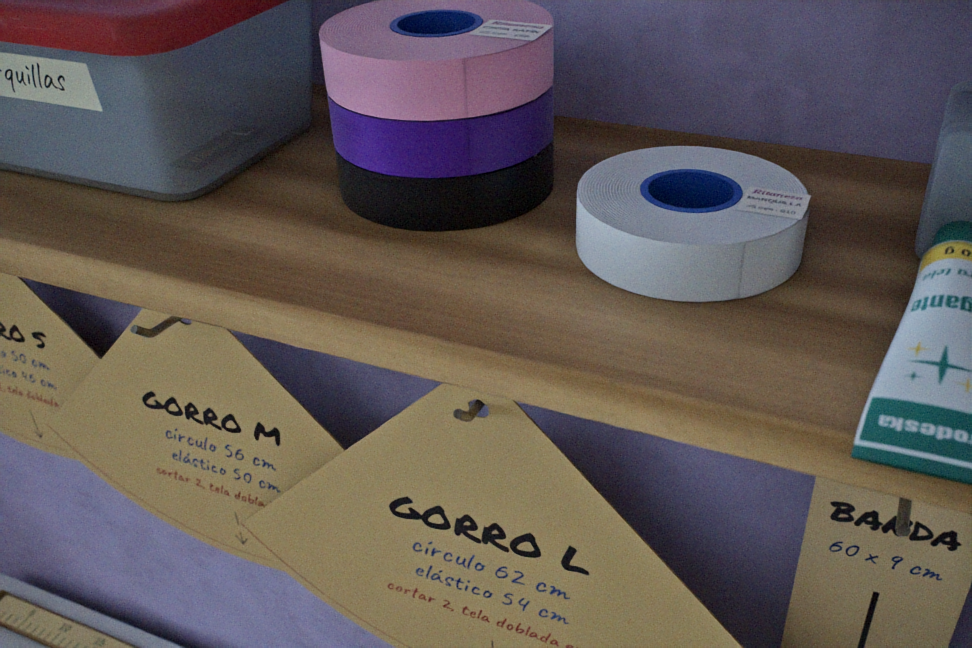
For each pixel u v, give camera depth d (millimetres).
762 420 301
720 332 339
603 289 366
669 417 316
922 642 564
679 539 652
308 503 688
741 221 355
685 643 598
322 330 364
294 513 702
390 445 615
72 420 799
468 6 429
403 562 678
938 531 517
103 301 782
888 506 522
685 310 351
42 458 967
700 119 487
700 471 612
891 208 413
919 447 280
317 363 712
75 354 777
